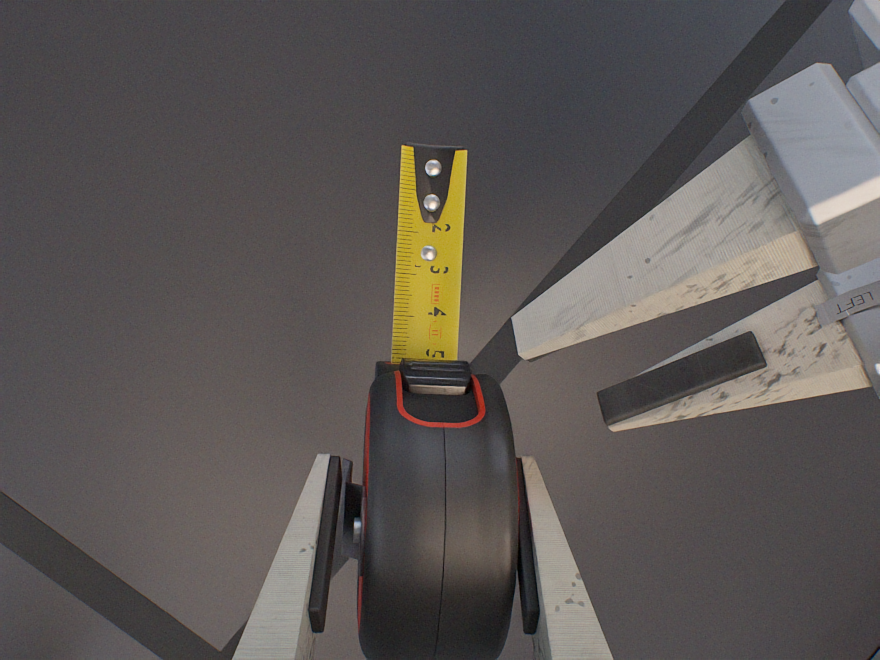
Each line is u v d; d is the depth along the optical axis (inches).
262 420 14.79
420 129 14.86
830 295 5.11
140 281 14.29
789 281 16.19
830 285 5.11
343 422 15.02
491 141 15.07
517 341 4.79
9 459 14.17
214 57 14.22
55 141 13.92
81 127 13.97
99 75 13.96
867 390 16.62
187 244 14.37
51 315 14.11
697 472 16.17
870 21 3.69
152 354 14.41
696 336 15.97
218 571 14.86
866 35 3.73
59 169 13.96
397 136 14.80
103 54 13.94
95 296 14.20
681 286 4.06
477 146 15.04
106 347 14.28
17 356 14.07
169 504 14.64
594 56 15.26
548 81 15.16
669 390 5.44
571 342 4.60
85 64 13.91
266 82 14.38
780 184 3.65
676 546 16.22
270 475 14.88
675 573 16.25
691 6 15.48
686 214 4.18
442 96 14.88
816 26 15.89
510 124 15.11
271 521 14.94
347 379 14.97
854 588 16.89
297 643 4.18
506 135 15.11
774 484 16.45
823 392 5.13
